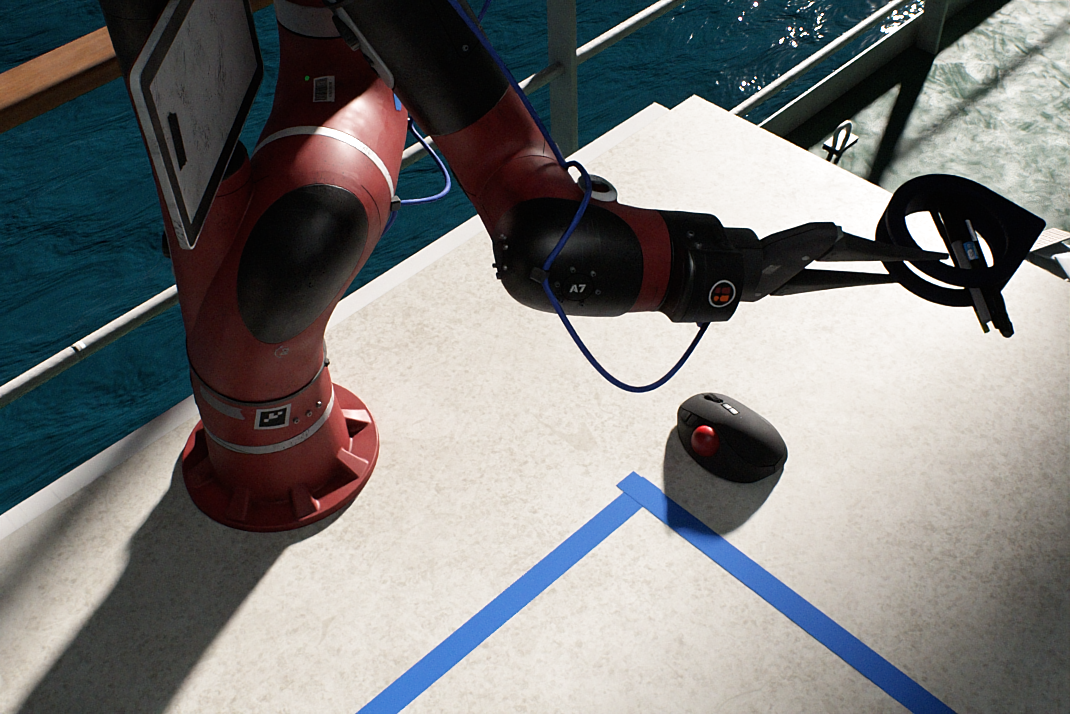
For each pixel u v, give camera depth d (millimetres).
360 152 1103
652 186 1640
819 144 3098
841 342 1424
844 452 1309
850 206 1595
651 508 1267
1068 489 1264
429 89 976
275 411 1188
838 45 2980
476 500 1284
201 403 1212
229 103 1048
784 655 1143
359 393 1397
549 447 1330
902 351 1410
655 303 981
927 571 1201
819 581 1198
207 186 1000
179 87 933
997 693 1108
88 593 1221
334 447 1289
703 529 1246
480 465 1316
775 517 1254
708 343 1431
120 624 1195
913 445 1312
